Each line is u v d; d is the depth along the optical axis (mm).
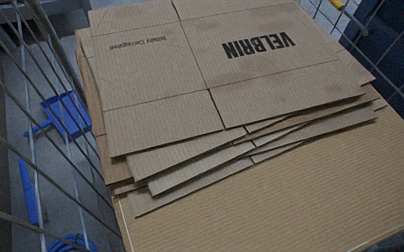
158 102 512
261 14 657
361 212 465
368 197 479
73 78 808
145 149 463
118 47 583
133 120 489
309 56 588
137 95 518
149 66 558
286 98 528
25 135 1138
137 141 467
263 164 505
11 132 1209
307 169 503
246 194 475
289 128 520
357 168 508
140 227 441
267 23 640
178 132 479
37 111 1271
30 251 965
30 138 343
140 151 466
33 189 1023
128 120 488
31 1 592
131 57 569
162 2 669
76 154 1165
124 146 461
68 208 1047
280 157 514
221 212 457
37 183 314
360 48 1189
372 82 1187
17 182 1092
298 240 439
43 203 1053
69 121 1244
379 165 512
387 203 475
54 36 679
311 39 617
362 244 438
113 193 468
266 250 429
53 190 1081
